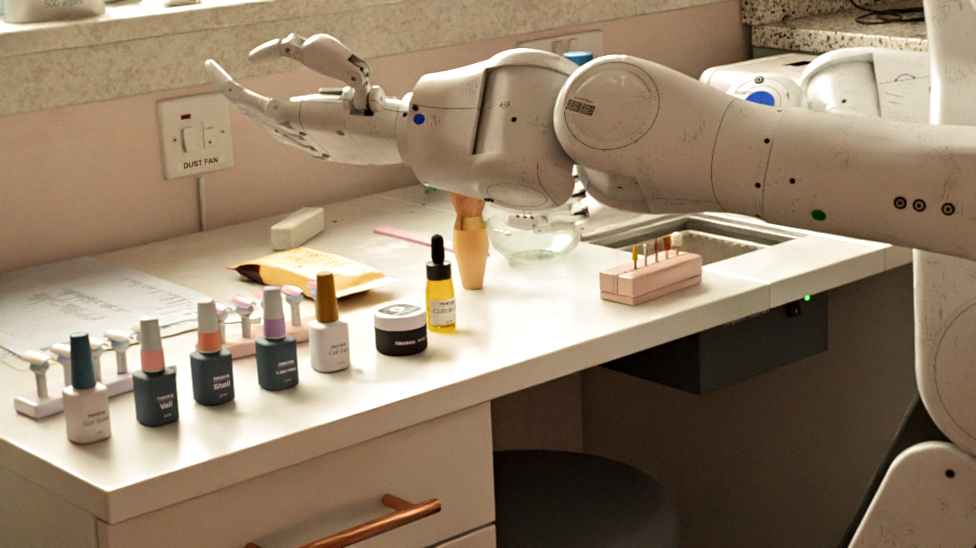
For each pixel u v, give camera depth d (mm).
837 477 2035
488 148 1229
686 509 2233
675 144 1180
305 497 1344
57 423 1353
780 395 2076
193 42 1905
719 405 2153
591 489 1868
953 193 1124
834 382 2010
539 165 1215
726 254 1841
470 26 2156
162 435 1317
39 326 1593
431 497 1429
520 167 1214
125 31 1829
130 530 1246
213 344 1371
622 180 1225
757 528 2146
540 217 1602
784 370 2063
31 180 1821
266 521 1324
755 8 2468
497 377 1437
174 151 1915
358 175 2096
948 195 1126
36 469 1292
